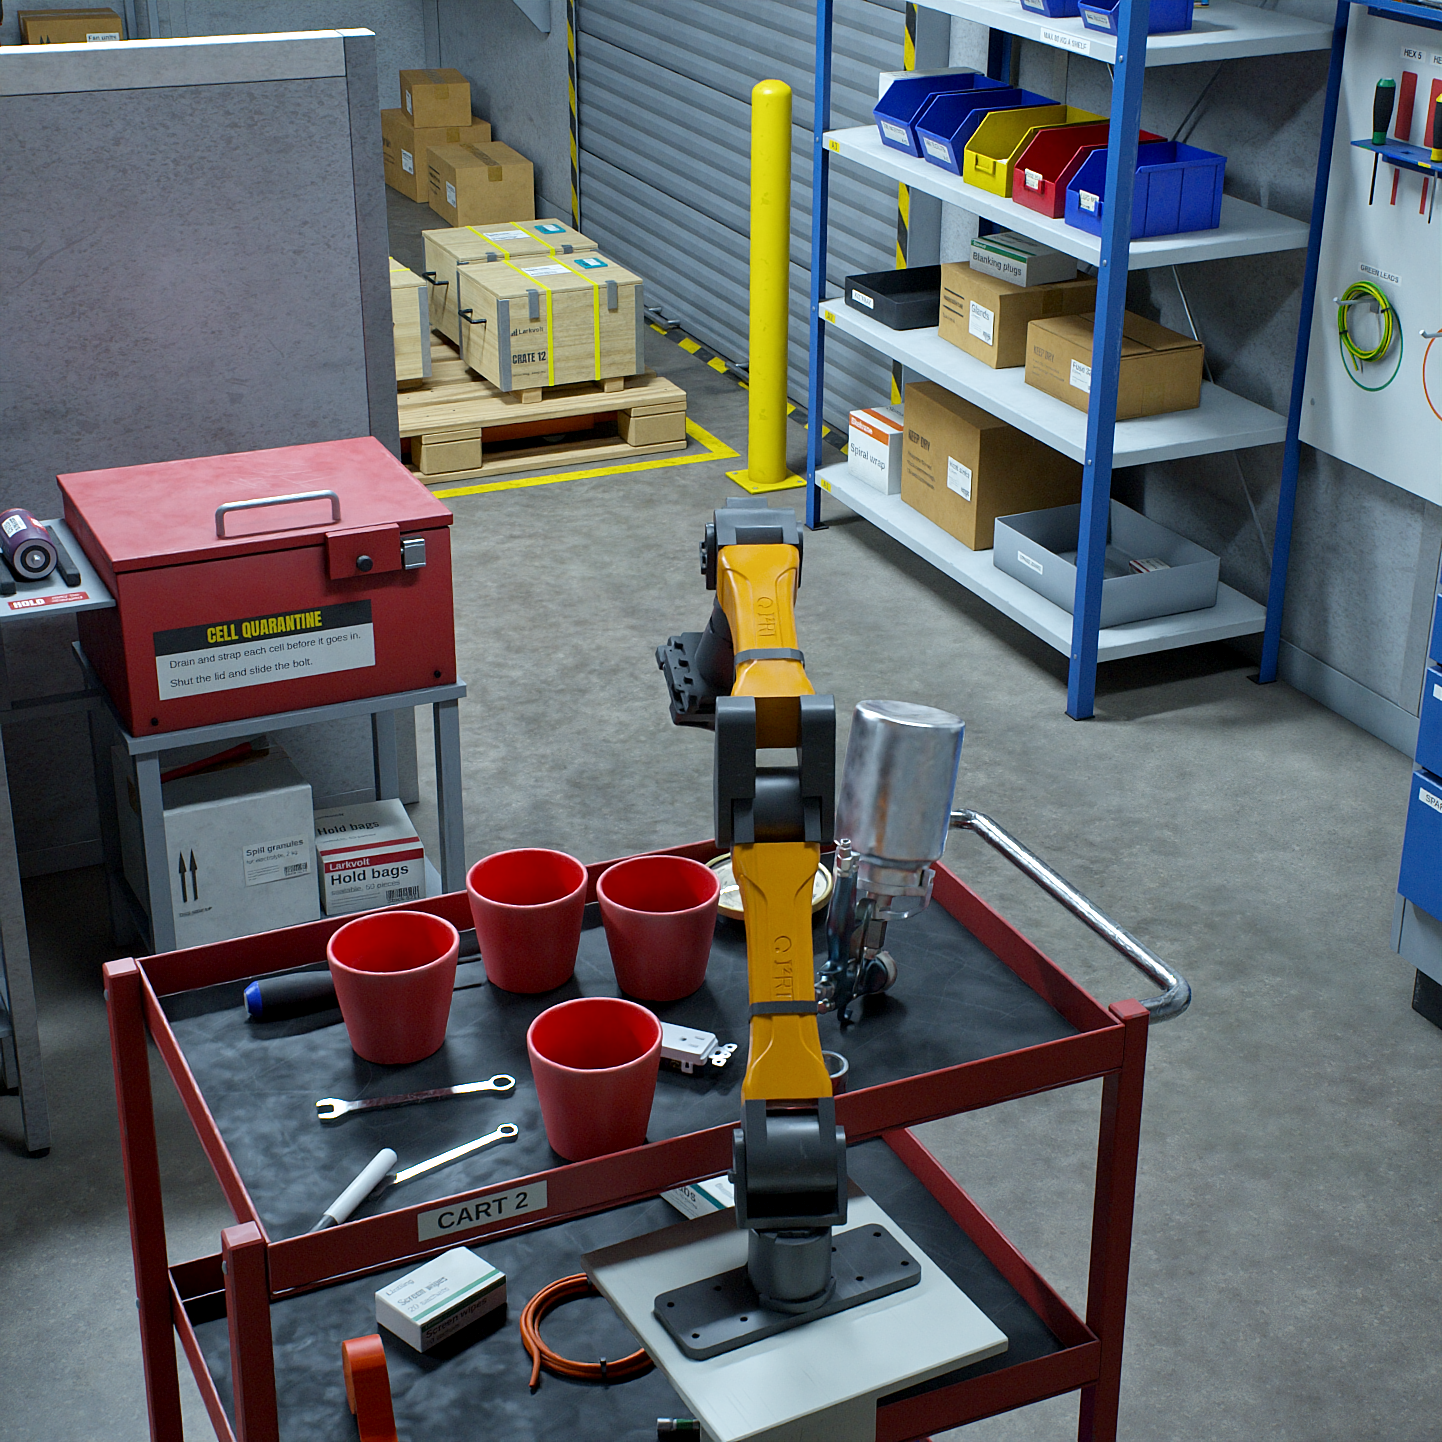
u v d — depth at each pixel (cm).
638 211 721.0
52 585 334.1
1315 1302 308.6
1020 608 476.8
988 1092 200.8
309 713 345.8
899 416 540.2
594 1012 197.0
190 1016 212.5
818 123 519.1
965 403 509.3
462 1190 189.8
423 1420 214.0
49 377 376.1
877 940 212.4
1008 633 501.6
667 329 702.3
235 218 378.5
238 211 378.3
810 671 483.6
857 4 582.7
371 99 380.3
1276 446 471.2
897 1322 184.3
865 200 592.5
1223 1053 359.4
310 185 381.4
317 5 863.4
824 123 521.7
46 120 362.0
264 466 360.9
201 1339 223.7
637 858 218.3
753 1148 181.0
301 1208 187.8
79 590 332.6
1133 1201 213.1
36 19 806.8
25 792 400.1
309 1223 186.1
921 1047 208.3
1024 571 486.4
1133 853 415.2
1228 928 392.5
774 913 186.2
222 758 364.0
